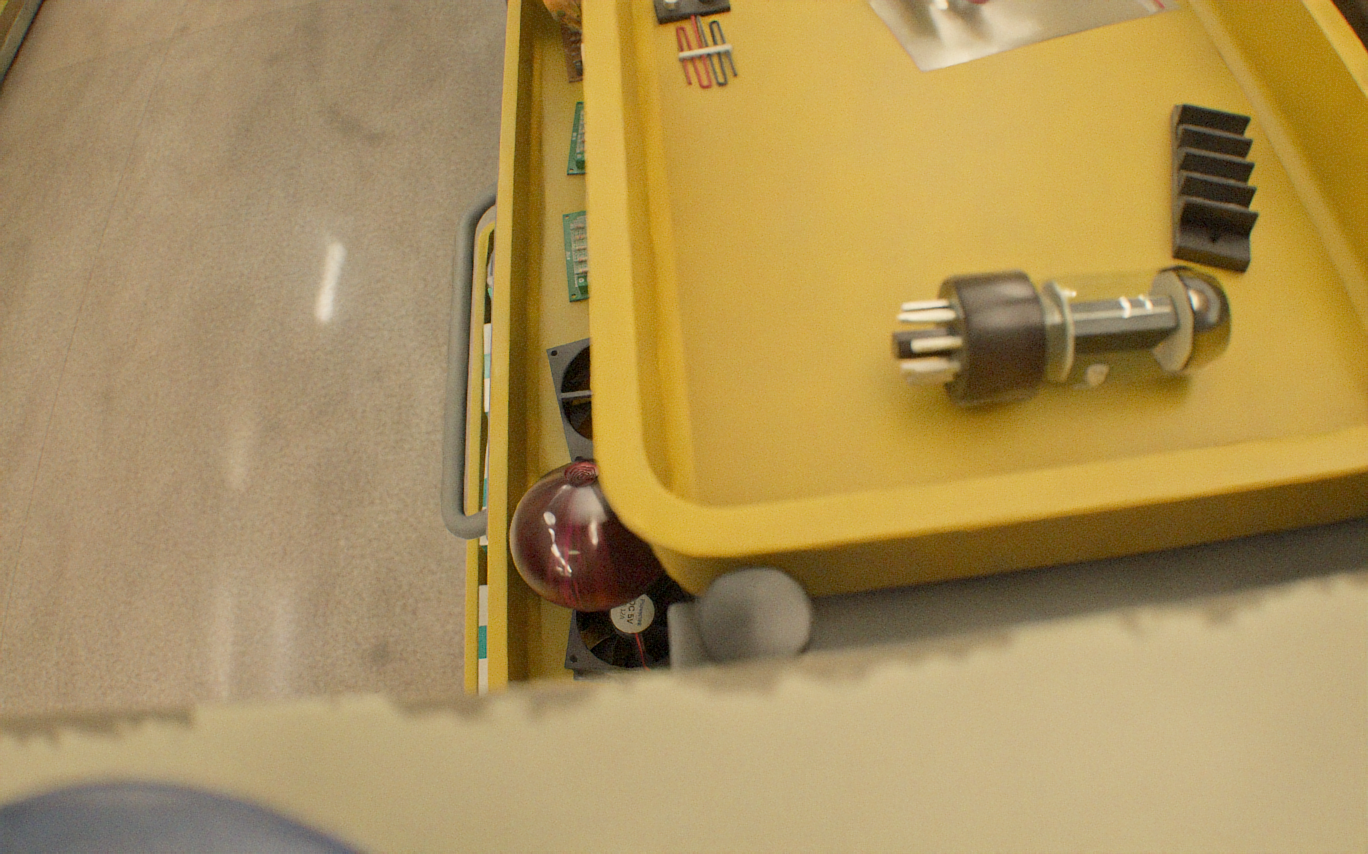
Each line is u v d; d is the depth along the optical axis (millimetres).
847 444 255
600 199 251
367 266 1197
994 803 102
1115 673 107
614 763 109
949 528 199
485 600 714
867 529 200
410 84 1358
